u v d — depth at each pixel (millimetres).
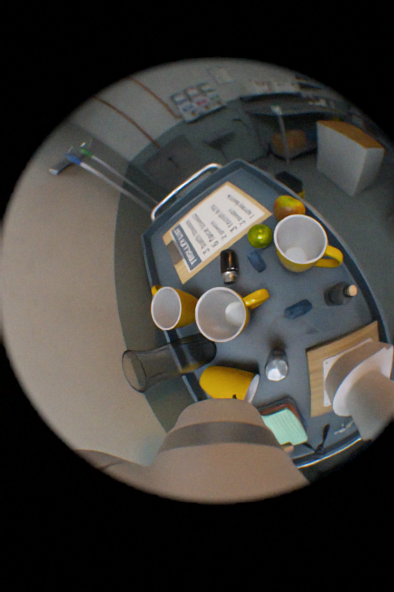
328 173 1015
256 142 1274
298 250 272
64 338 138
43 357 69
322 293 240
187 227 426
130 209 614
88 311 224
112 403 145
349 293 143
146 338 340
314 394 178
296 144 1042
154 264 456
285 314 258
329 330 217
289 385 222
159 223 480
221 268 309
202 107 613
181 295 264
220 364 299
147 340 339
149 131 743
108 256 359
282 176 1026
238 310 303
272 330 270
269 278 296
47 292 134
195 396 264
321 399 166
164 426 188
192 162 1324
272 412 186
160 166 1199
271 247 307
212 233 378
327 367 182
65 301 175
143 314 382
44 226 139
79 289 223
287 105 545
